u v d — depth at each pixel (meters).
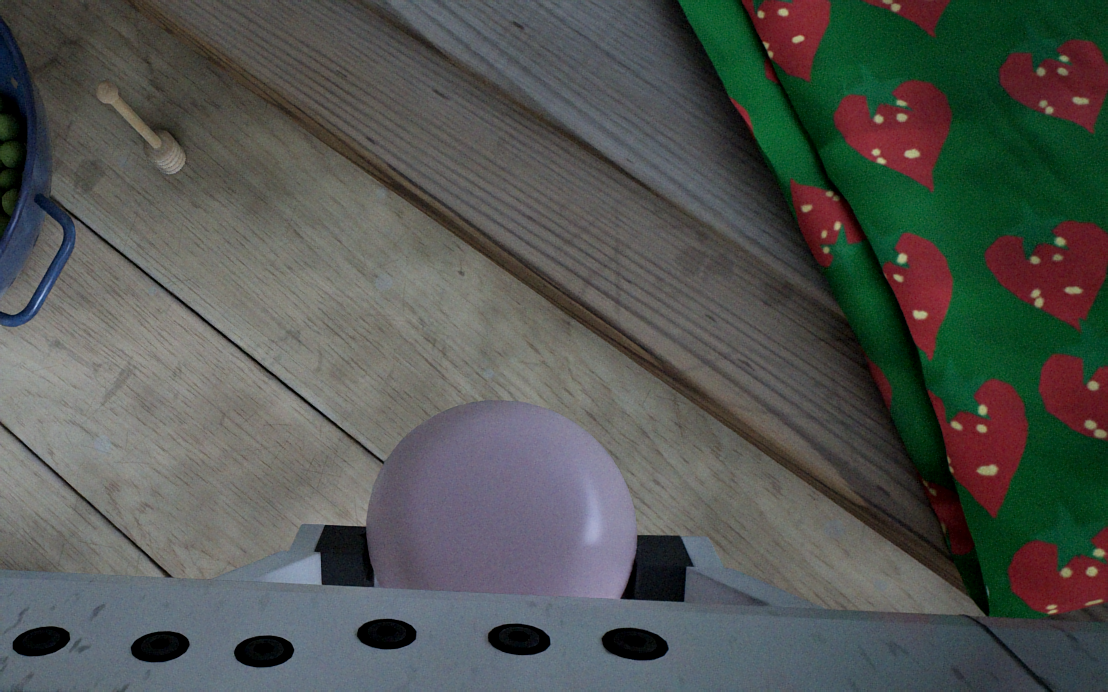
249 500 0.607
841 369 0.324
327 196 0.613
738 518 0.536
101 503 0.632
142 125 0.585
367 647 0.137
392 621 0.143
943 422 0.297
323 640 0.140
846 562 0.521
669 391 0.551
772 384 0.329
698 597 0.173
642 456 0.551
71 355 0.648
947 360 0.295
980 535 0.297
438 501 0.177
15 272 0.572
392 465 0.186
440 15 0.364
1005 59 0.311
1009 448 0.292
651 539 0.188
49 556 0.638
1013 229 0.301
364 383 0.596
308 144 0.620
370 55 0.376
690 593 0.175
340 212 0.610
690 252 0.340
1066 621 0.133
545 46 0.353
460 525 0.175
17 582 0.164
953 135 0.309
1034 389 0.295
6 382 0.658
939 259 0.300
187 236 0.635
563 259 0.350
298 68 0.383
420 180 0.366
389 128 0.371
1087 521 0.287
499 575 0.172
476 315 0.583
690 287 0.338
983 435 0.293
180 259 0.634
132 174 0.649
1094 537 0.287
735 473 0.538
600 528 0.170
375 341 0.597
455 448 0.178
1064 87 0.306
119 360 0.639
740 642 0.132
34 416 0.650
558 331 0.570
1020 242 0.301
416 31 0.367
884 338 0.305
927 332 0.296
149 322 0.636
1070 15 0.310
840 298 0.313
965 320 0.296
